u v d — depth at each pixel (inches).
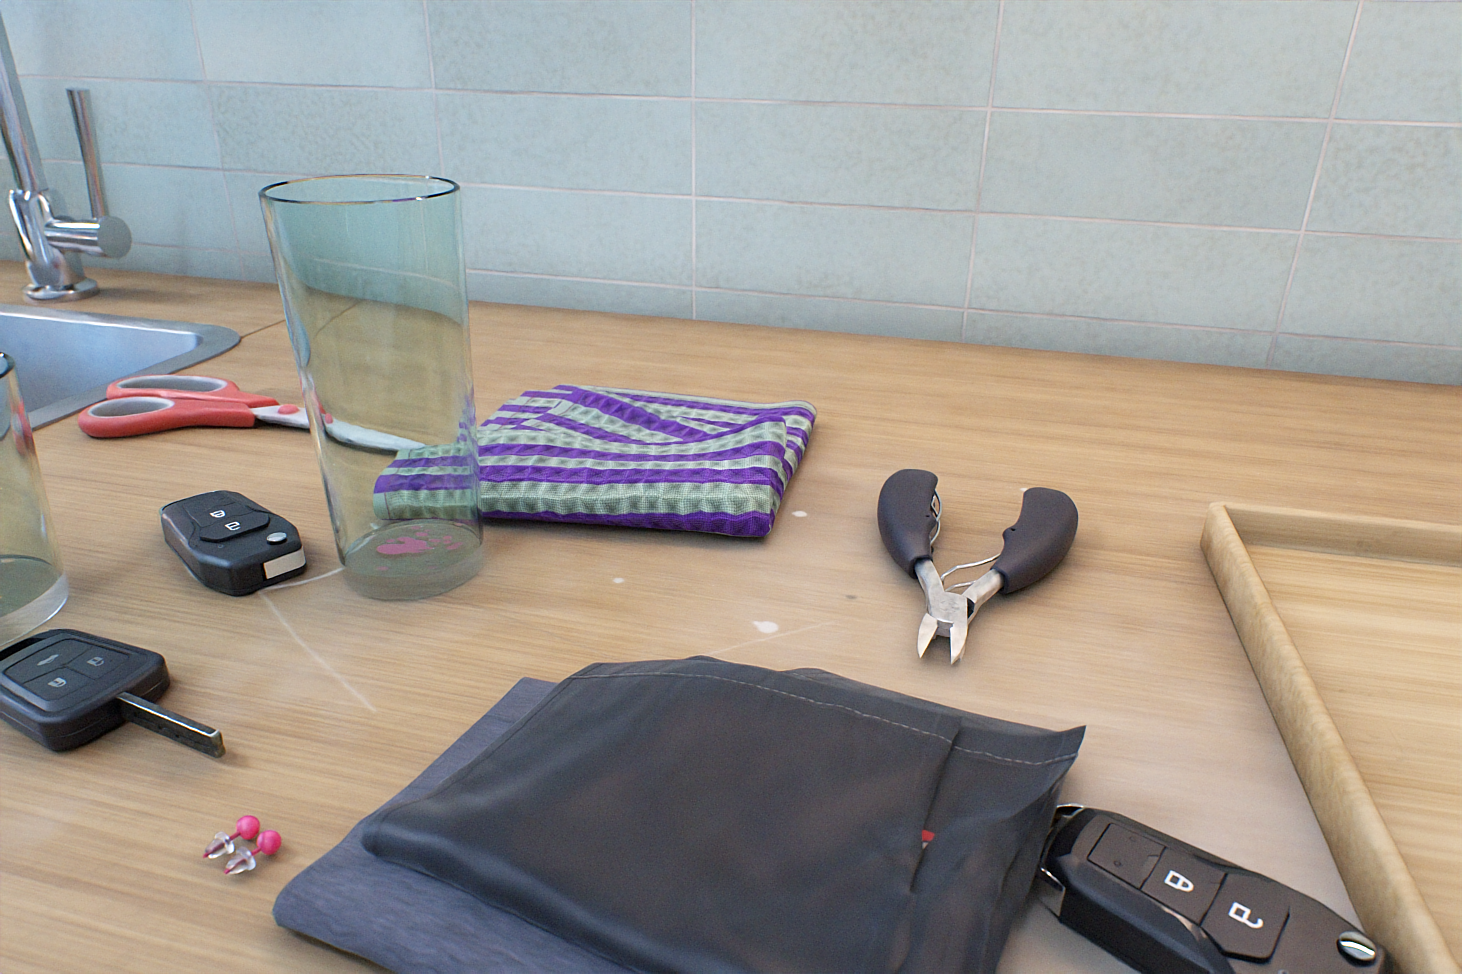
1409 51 22.27
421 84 28.57
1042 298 26.55
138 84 30.95
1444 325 24.34
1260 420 22.38
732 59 26.08
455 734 12.14
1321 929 8.98
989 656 13.81
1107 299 26.13
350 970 9.11
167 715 11.68
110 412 21.17
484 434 18.27
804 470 19.50
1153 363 26.11
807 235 27.48
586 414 20.27
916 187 26.21
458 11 27.43
